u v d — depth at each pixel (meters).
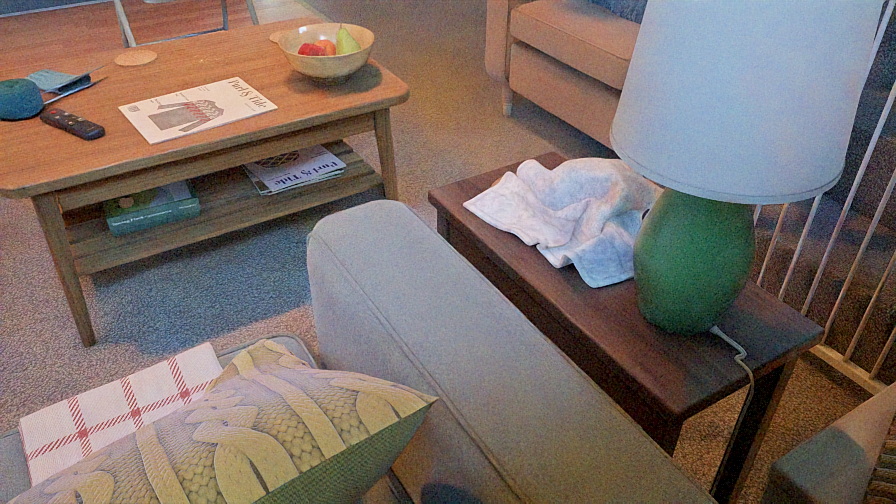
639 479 0.558
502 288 0.878
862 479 0.710
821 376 1.460
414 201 2.006
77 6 3.442
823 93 0.514
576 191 0.846
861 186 1.569
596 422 0.605
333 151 1.909
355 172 1.817
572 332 0.747
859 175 1.252
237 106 1.503
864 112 1.586
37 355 1.507
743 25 0.496
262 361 0.640
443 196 0.938
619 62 1.791
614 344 0.711
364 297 0.760
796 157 0.538
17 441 0.800
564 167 0.849
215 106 1.503
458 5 3.461
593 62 1.869
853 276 1.329
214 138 1.396
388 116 1.632
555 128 2.379
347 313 0.785
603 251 0.779
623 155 0.610
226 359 0.910
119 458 0.441
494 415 0.613
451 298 0.738
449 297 0.739
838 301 1.368
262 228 1.895
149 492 0.404
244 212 1.665
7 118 1.449
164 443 0.450
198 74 1.657
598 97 1.940
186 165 1.445
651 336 0.720
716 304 0.678
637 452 0.580
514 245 0.848
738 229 0.644
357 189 1.751
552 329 0.804
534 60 2.137
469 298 0.738
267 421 0.439
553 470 0.566
